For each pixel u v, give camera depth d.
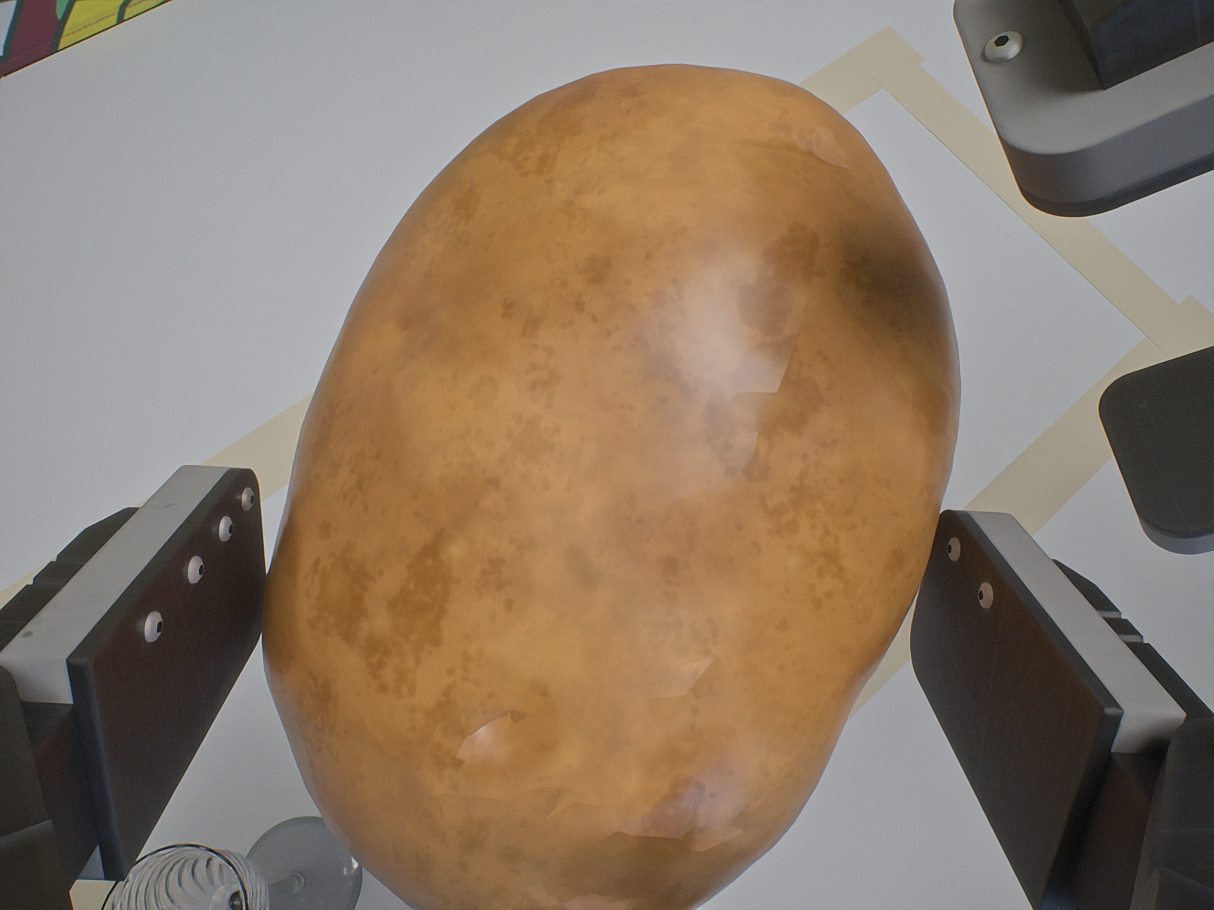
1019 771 0.086
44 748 0.067
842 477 0.088
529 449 0.086
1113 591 0.392
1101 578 0.393
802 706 0.089
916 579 0.099
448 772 0.086
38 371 0.378
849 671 0.093
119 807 0.076
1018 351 0.431
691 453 0.085
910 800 0.351
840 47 0.490
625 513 0.085
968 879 0.343
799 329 0.088
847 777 0.352
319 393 0.103
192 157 0.423
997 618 0.092
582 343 0.087
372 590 0.089
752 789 0.088
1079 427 0.419
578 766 0.084
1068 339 0.437
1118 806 0.073
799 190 0.093
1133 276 0.454
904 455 0.092
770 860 0.338
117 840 0.076
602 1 0.485
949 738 0.101
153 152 0.422
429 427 0.088
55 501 0.359
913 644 0.113
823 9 0.499
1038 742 0.083
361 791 0.091
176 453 0.371
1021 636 0.087
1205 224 0.472
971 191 0.464
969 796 0.354
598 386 0.086
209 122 0.431
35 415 0.371
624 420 0.085
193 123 0.430
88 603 0.076
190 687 0.089
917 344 0.094
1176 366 0.113
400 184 0.430
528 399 0.087
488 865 0.088
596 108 0.099
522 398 0.087
